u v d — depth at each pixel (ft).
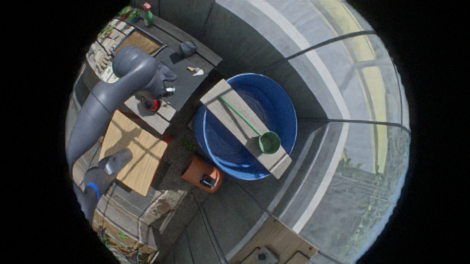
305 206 2.171
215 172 4.157
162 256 4.175
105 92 0.390
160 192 4.300
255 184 3.836
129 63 0.466
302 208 2.193
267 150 2.276
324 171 2.306
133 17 1.265
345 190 2.353
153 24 1.787
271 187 3.285
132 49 0.469
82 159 2.548
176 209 4.568
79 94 2.144
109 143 1.882
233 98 2.058
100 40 1.046
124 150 1.875
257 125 2.257
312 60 1.895
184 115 4.524
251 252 1.919
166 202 4.393
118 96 0.471
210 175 3.986
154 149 2.342
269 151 2.247
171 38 2.039
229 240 2.996
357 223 1.538
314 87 2.422
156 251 3.106
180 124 4.494
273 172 2.477
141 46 1.706
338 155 2.429
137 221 3.685
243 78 2.325
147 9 1.126
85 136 0.315
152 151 2.327
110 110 0.457
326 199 2.593
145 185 2.274
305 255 1.209
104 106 0.405
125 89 0.493
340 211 2.137
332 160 2.313
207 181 3.782
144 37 1.687
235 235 2.997
